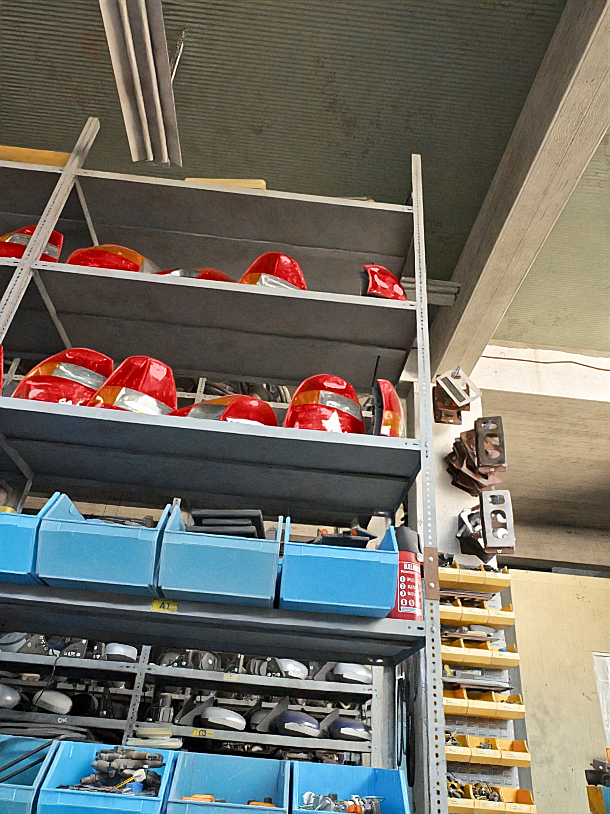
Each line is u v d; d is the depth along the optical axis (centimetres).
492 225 314.7
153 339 251.0
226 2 255.2
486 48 263.4
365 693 311.6
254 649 207.1
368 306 217.2
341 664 299.0
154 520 724.5
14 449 216.8
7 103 306.2
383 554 148.9
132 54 207.3
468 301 346.3
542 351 445.2
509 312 419.6
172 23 264.5
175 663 293.2
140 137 237.4
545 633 591.8
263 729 285.6
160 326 240.4
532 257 313.2
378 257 271.9
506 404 437.9
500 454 343.1
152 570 145.9
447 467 386.2
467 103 286.4
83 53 280.0
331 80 281.6
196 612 154.0
